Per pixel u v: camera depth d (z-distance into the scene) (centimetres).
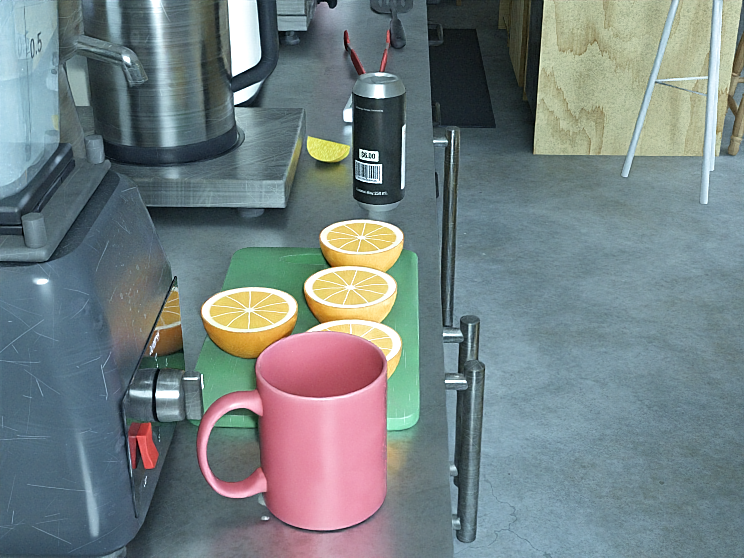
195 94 110.7
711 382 251.8
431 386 83.2
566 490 216.6
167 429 72.5
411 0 194.0
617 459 225.6
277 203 109.5
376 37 174.6
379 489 69.4
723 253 312.5
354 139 110.2
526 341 268.4
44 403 59.2
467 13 567.8
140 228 69.0
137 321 65.5
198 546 67.2
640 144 380.7
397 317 90.6
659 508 211.6
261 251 101.8
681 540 203.3
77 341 59.0
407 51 167.2
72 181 66.6
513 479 219.7
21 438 60.2
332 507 67.5
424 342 89.1
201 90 110.9
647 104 351.7
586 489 216.8
